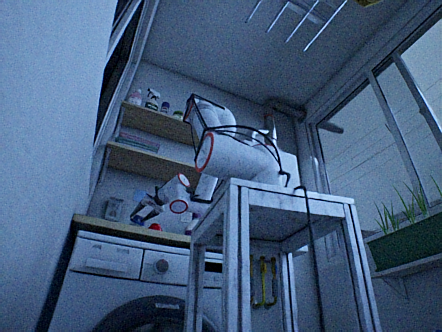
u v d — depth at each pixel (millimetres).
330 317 1572
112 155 1435
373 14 1843
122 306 726
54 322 624
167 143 1831
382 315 1287
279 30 1957
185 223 1586
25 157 274
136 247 839
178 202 1135
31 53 215
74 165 602
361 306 518
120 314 676
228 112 1174
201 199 1187
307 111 2509
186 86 2217
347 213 645
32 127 271
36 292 511
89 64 450
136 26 1494
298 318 1583
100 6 385
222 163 733
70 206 699
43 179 368
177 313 747
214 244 802
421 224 1087
